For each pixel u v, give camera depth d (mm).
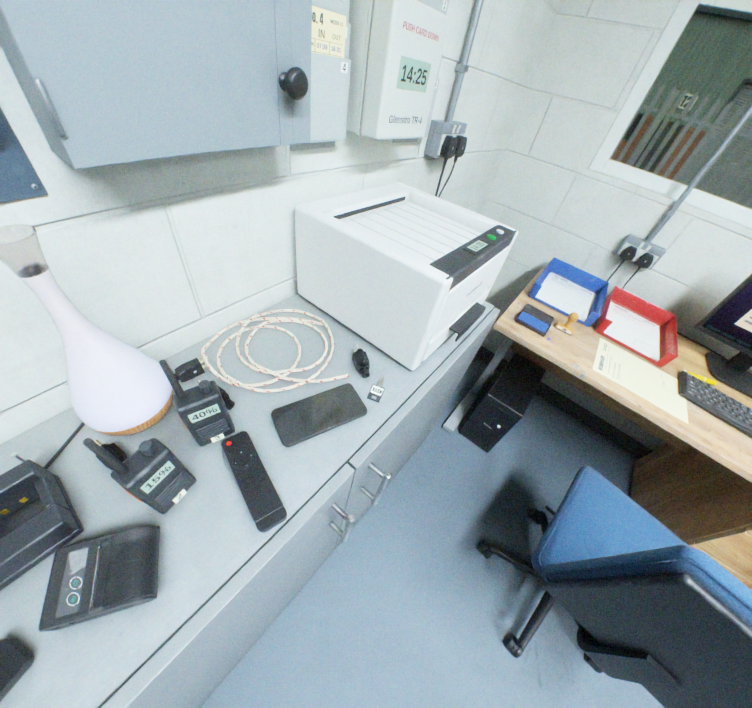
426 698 819
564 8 895
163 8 232
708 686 418
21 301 329
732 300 855
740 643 344
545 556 746
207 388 369
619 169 1076
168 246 434
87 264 364
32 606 276
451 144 766
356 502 685
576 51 936
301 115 391
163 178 379
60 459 381
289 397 512
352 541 1102
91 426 366
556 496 1335
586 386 1345
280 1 293
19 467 314
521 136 1177
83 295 379
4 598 275
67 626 267
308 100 386
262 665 823
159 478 321
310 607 941
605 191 1095
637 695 864
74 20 199
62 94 217
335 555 1061
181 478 358
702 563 372
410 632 930
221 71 293
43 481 322
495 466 1404
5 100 239
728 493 889
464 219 682
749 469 687
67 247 338
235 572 334
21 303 330
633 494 1335
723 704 410
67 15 195
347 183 651
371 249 488
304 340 612
